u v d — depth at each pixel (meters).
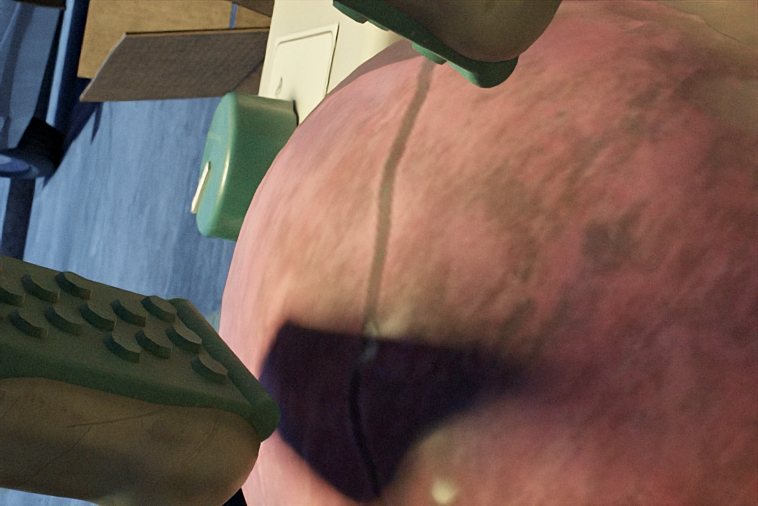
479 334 0.149
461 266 0.152
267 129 0.330
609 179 0.150
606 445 0.145
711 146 0.152
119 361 0.142
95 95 1.837
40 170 9.247
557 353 0.147
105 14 1.918
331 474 0.157
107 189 7.220
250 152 0.327
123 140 7.022
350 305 0.157
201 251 5.058
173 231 5.556
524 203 0.151
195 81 1.817
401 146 0.160
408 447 0.152
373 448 0.154
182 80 1.808
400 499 0.153
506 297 0.149
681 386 0.145
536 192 0.151
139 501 0.146
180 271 5.319
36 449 0.138
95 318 0.145
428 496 0.152
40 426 0.137
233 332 0.171
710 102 0.155
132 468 0.144
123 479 0.144
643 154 0.151
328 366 0.157
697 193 0.149
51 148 9.162
